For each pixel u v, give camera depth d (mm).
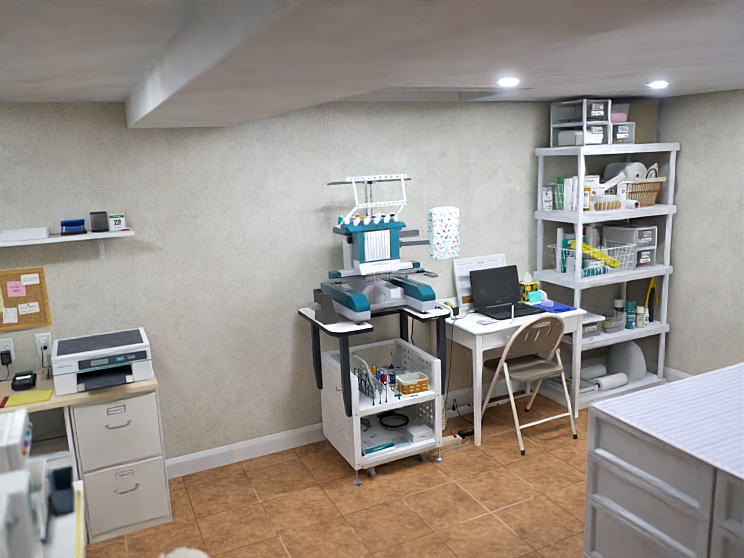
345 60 1126
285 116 3419
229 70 1194
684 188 4230
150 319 3278
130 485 2921
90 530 2881
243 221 3411
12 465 1652
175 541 2882
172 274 3290
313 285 3658
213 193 3315
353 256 3213
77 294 3101
